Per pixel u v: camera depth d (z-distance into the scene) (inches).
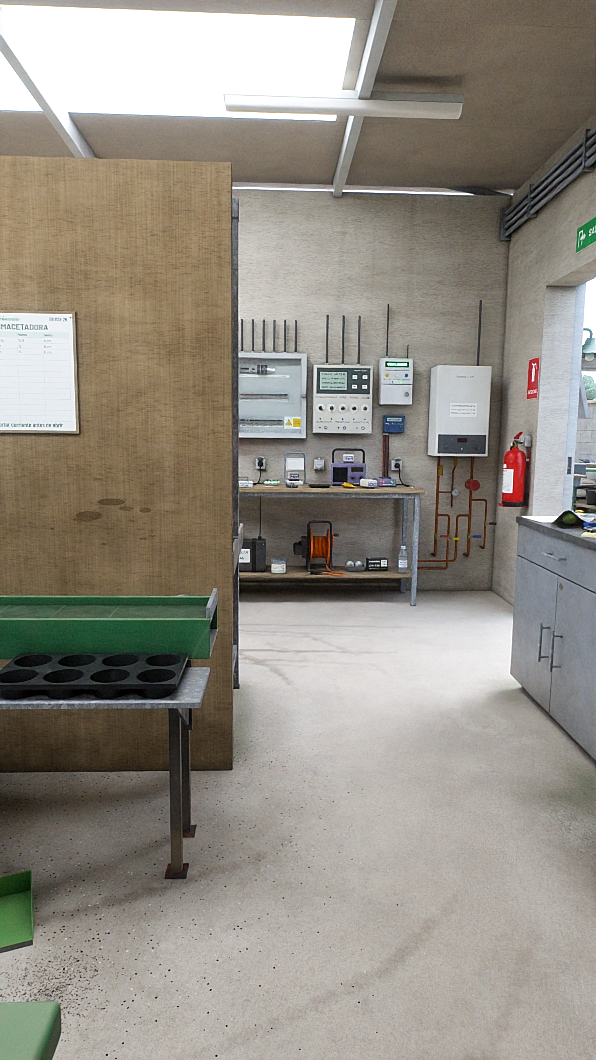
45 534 90.45
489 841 80.07
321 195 192.34
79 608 76.03
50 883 71.69
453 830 82.21
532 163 178.87
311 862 75.74
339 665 140.62
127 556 91.33
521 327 186.18
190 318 87.43
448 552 204.32
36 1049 8.12
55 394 87.65
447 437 193.80
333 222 193.49
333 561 207.07
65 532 90.53
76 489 89.81
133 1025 54.64
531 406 178.62
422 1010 56.40
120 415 88.73
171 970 60.28
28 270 85.78
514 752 102.75
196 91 144.09
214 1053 52.26
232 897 69.86
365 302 196.92
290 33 122.85
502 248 196.48
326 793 90.35
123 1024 54.72
